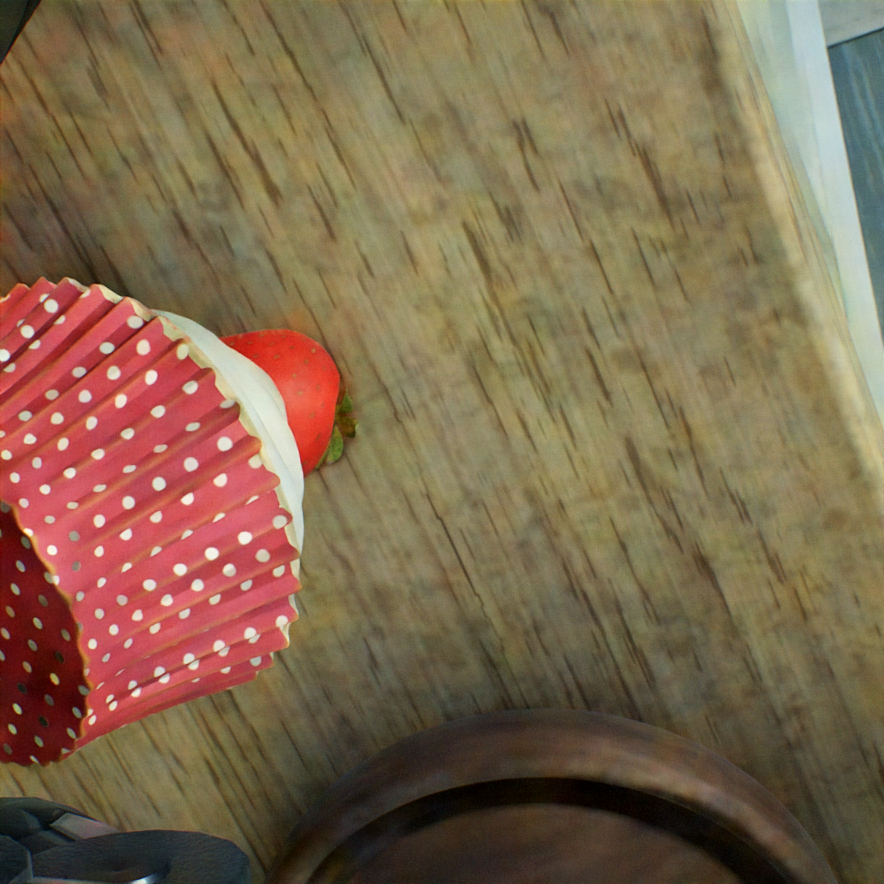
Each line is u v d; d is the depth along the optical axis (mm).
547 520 390
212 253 369
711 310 368
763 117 354
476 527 392
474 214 362
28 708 329
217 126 357
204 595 326
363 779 397
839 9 1263
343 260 368
